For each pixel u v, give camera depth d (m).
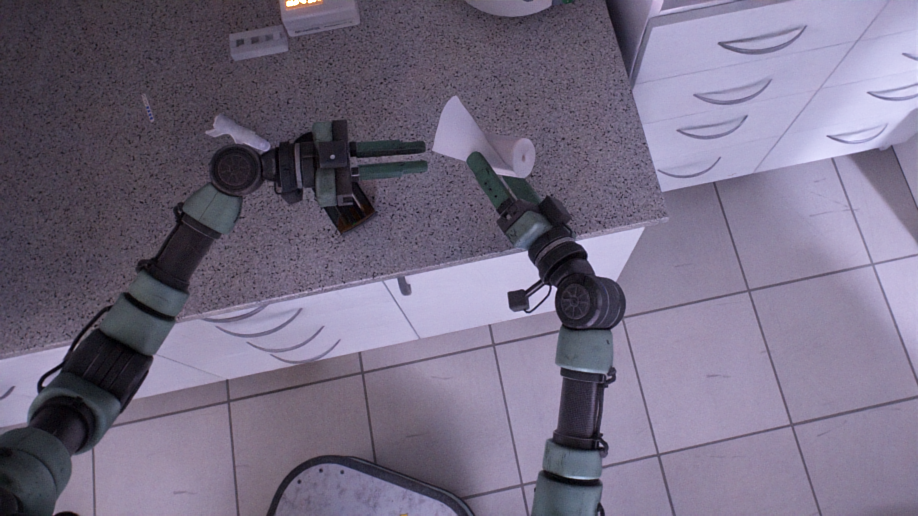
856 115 1.880
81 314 1.234
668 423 2.017
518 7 1.365
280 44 1.370
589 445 1.018
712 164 1.998
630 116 1.337
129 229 1.281
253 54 1.377
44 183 1.311
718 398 2.036
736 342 2.085
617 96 1.350
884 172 2.243
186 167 1.317
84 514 1.963
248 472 1.991
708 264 2.159
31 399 1.720
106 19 1.418
